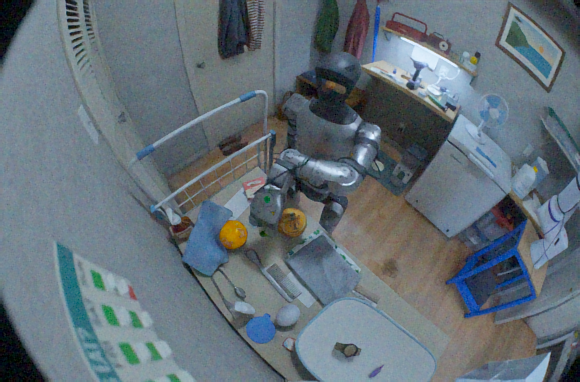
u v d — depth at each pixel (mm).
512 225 1062
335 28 1784
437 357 436
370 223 1647
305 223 682
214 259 610
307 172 498
